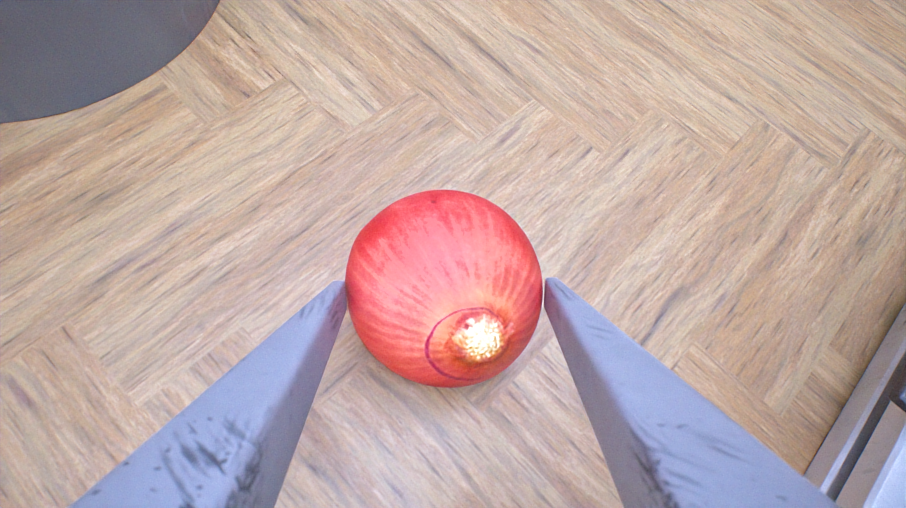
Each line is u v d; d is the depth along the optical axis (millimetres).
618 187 268
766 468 84
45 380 199
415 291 158
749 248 263
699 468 84
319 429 204
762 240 266
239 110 259
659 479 85
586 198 263
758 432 225
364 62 281
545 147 273
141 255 223
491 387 219
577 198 262
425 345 159
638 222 261
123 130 247
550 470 208
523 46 300
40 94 232
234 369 118
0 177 230
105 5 217
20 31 203
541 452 211
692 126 291
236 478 85
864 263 268
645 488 90
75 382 200
